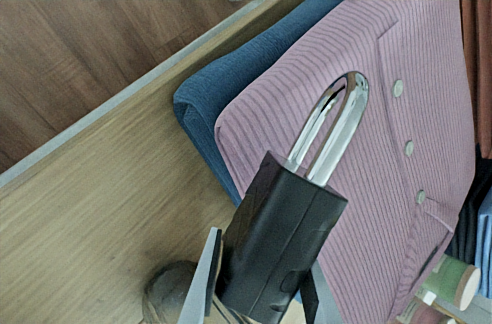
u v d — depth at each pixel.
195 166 0.247
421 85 0.242
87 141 0.194
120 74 0.910
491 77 0.334
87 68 0.853
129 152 0.212
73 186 0.194
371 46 0.186
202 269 0.097
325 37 0.178
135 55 0.924
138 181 0.220
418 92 0.242
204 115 0.192
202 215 0.263
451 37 0.253
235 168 0.180
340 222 0.204
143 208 0.228
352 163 0.199
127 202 0.219
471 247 0.568
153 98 0.213
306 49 0.175
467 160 0.331
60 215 0.194
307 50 0.172
